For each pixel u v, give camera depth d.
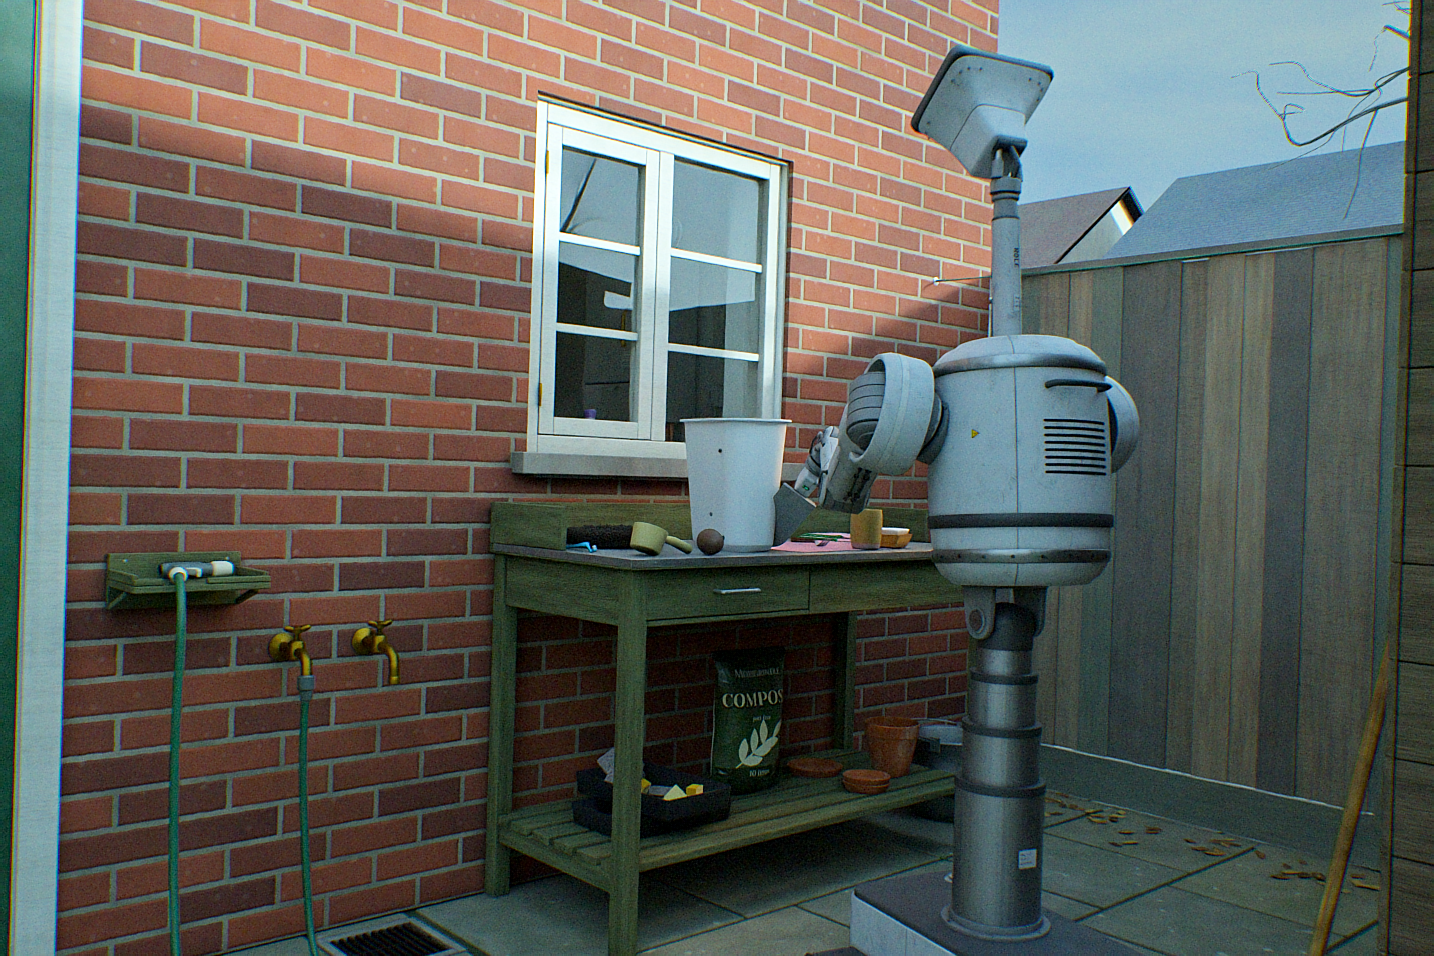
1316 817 3.513
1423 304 1.464
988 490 2.075
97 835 2.406
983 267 4.311
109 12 2.382
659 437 3.391
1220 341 3.756
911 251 4.042
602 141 3.234
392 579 2.817
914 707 4.116
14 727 2.313
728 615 2.790
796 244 3.678
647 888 3.063
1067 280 4.154
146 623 2.457
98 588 2.395
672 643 3.390
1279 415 3.618
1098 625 4.043
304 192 2.653
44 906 2.327
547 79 3.066
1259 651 3.656
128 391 2.423
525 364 3.044
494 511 2.961
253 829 2.614
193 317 2.503
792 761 3.538
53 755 2.330
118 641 2.423
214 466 2.539
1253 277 3.692
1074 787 4.092
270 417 2.616
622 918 2.587
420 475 2.858
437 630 2.898
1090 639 4.063
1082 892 3.136
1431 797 1.446
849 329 3.847
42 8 2.294
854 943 2.374
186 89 2.482
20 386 2.295
